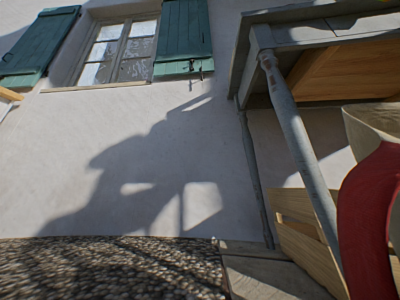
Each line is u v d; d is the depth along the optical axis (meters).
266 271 0.486
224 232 0.765
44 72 1.539
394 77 0.698
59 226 0.881
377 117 0.219
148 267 0.493
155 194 0.882
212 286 0.405
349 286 0.119
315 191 0.324
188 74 1.278
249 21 0.572
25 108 1.340
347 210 0.124
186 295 0.372
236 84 0.917
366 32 0.505
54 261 0.565
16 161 1.111
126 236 0.801
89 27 2.082
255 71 0.635
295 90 0.756
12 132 1.238
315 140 0.906
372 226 0.102
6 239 0.877
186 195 0.859
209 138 0.993
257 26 0.569
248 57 0.705
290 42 0.531
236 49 0.689
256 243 0.716
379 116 0.218
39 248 0.700
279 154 0.894
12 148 1.167
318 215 0.315
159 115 1.126
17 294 0.412
